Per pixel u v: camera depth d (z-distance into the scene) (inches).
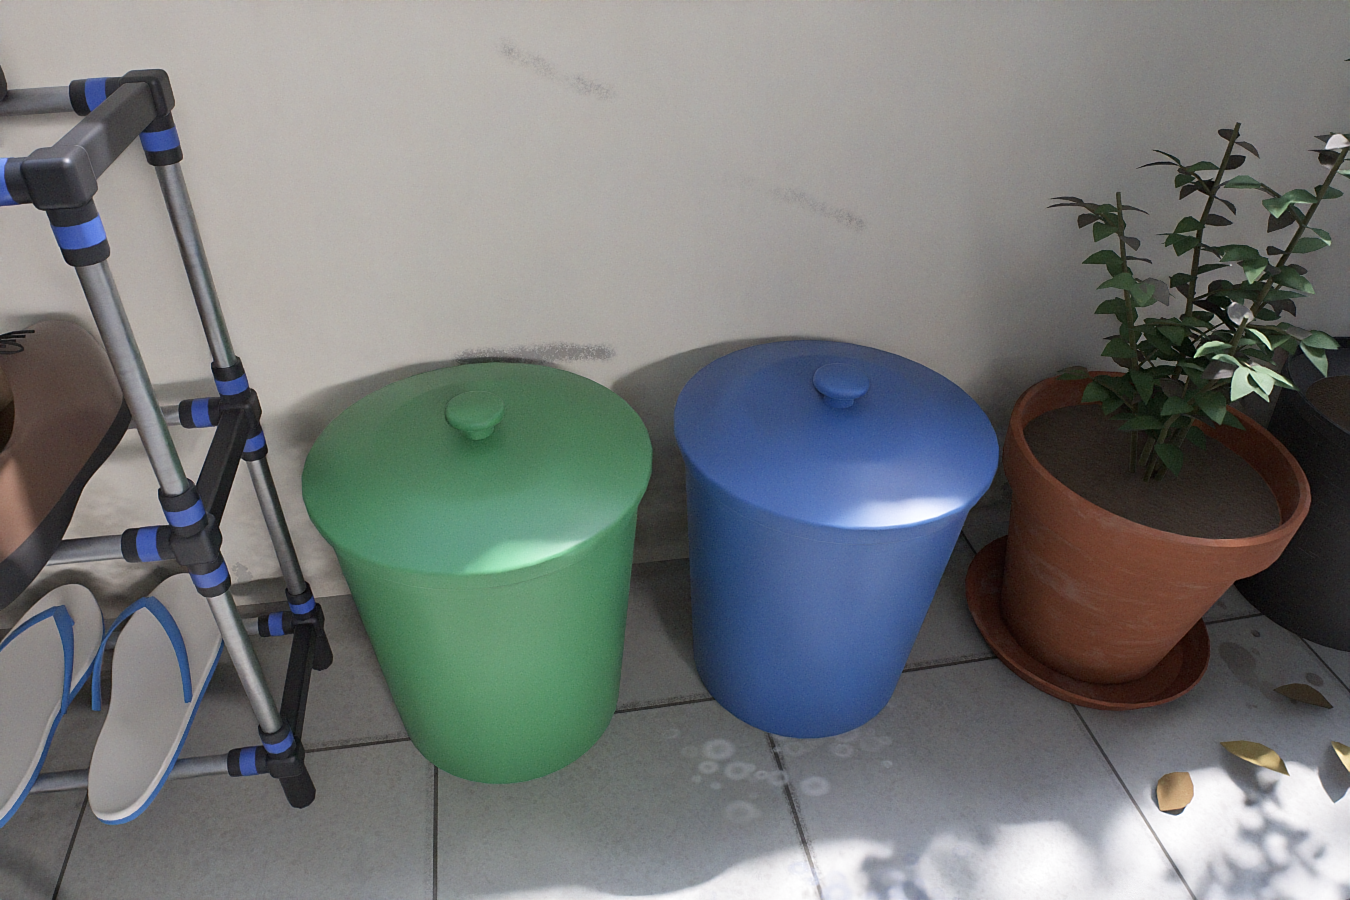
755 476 25.31
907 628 28.87
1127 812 29.60
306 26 23.97
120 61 23.52
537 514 23.53
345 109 25.49
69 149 16.26
